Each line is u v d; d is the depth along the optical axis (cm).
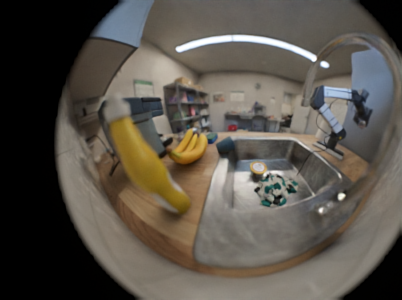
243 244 6.5
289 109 626.8
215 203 13.0
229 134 52.0
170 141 36.8
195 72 199.1
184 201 10.1
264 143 46.3
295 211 10.2
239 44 94.6
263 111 304.7
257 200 26.9
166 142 33.6
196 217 9.9
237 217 10.7
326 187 18.7
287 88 250.9
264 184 32.1
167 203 7.3
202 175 19.9
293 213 10.0
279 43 73.5
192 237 6.6
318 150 31.5
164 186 7.0
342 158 22.3
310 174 29.6
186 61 124.8
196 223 8.9
